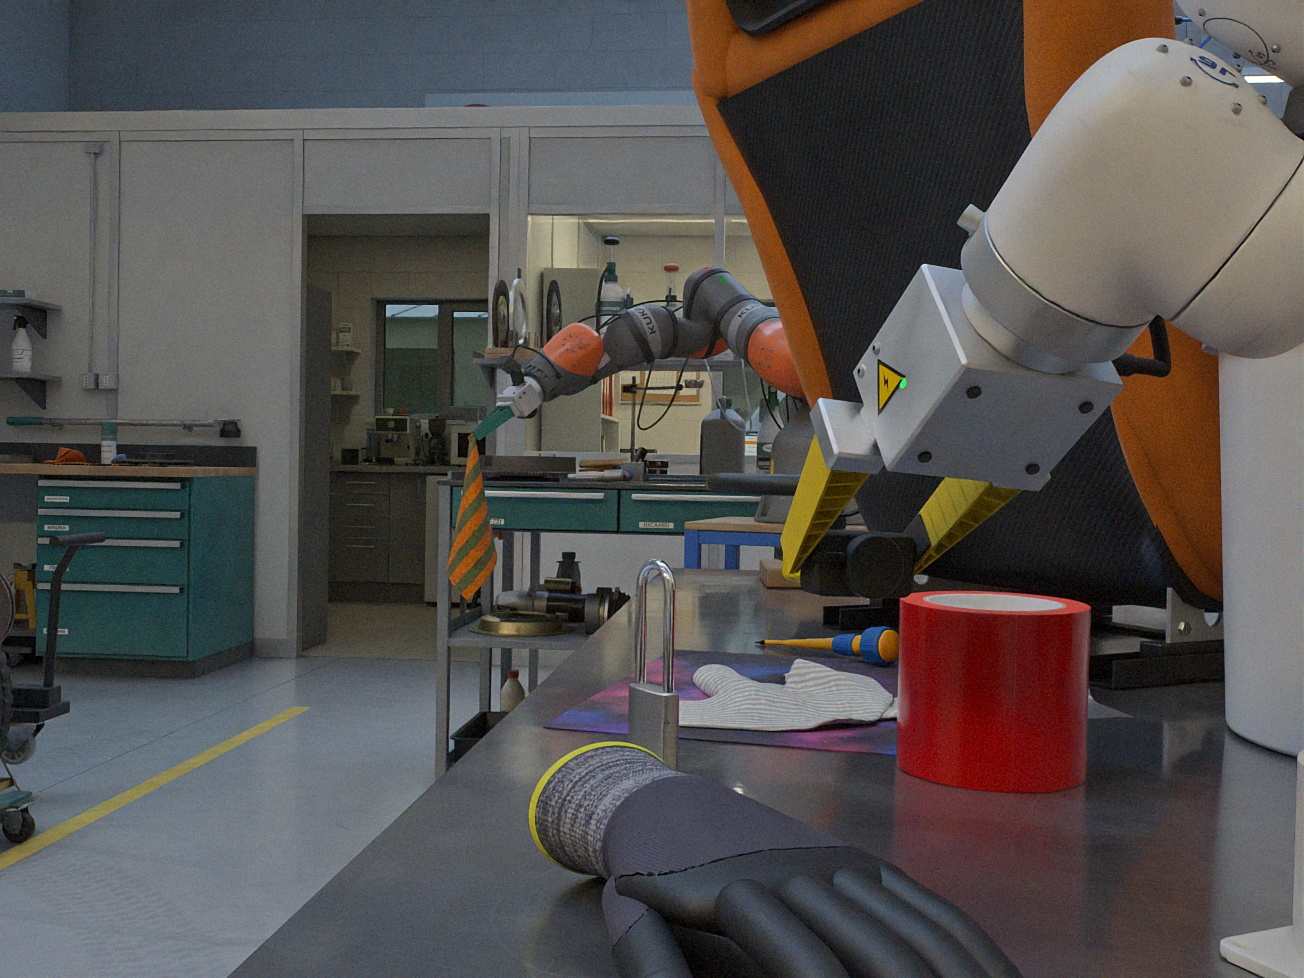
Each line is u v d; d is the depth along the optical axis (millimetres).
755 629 1352
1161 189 418
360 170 5767
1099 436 1043
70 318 5922
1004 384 494
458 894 509
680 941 463
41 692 3207
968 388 492
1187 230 420
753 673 1059
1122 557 1078
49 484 5208
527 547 5716
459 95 8424
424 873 534
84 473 5178
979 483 584
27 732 3222
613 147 5646
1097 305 454
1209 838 606
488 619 3225
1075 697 697
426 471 7866
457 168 5721
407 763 3843
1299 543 770
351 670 5513
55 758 3824
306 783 3585
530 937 464
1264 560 798
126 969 2266
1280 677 787
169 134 5850
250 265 5828
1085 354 473
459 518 2727
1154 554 1048
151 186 5871
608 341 2964
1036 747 685
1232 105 413
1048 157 440
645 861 421
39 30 8372
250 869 2828
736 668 1083
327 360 6267
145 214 5876
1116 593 1119
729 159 1334
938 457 526
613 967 438
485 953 448
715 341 3033
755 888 383
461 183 5720
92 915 2528
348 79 8522
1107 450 1041
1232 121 412
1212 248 420
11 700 2909
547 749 769
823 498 567
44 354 5939
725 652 1175
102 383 5848
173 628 5193
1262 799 681
